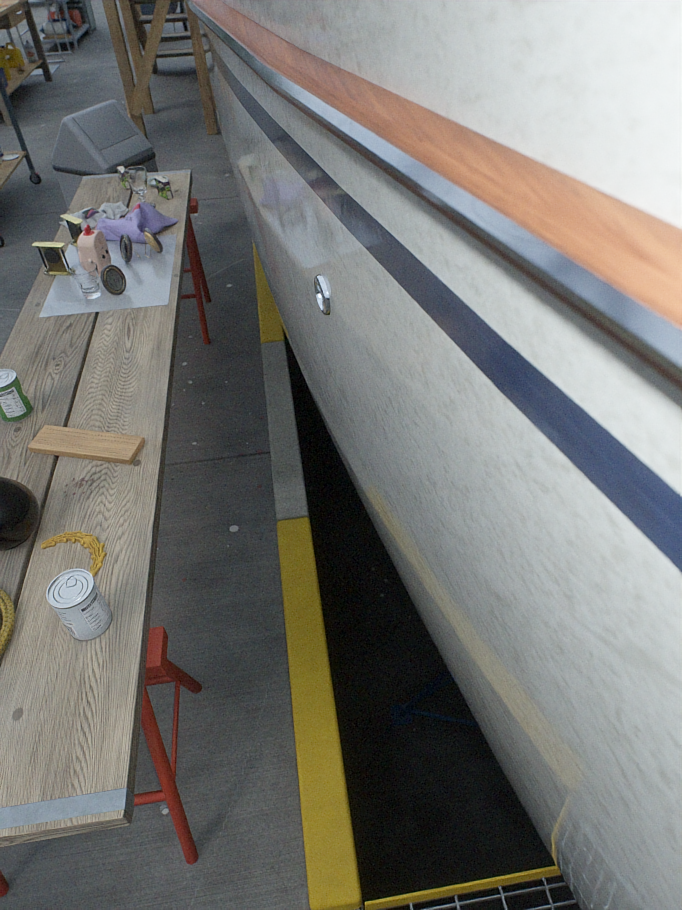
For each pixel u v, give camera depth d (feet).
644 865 1.134
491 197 0.779
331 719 4.902
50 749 3.050
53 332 5.890
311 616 5.588
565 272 0.646
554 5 0.687
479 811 9.138
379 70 1.179
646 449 0.745
